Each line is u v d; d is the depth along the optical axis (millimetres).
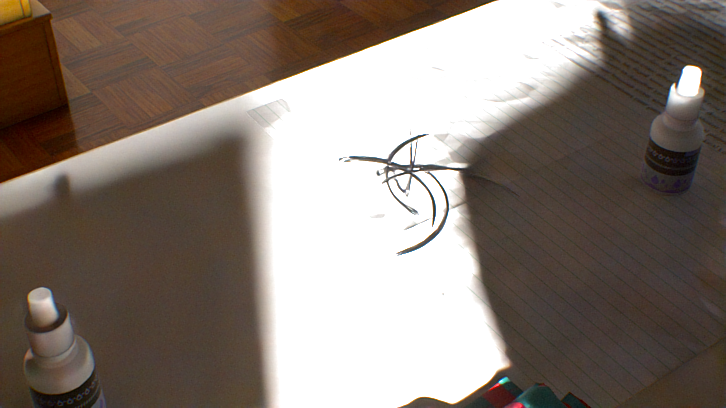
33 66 1846
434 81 650
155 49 2096
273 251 522
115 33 2148
